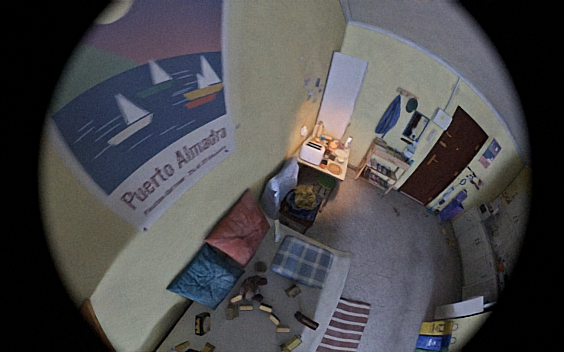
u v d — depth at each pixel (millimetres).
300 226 1678
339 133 1828
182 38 156
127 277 187
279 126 884
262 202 1128
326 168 1397
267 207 1150
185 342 289
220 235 612
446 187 1608
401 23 541
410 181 2087
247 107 516
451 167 1386
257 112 596
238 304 598
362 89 1660
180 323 395
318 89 1312
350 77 1270
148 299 261
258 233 837
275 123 812
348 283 1182
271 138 858
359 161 2483
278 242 949
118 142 149
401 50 955
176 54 173
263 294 672
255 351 377
